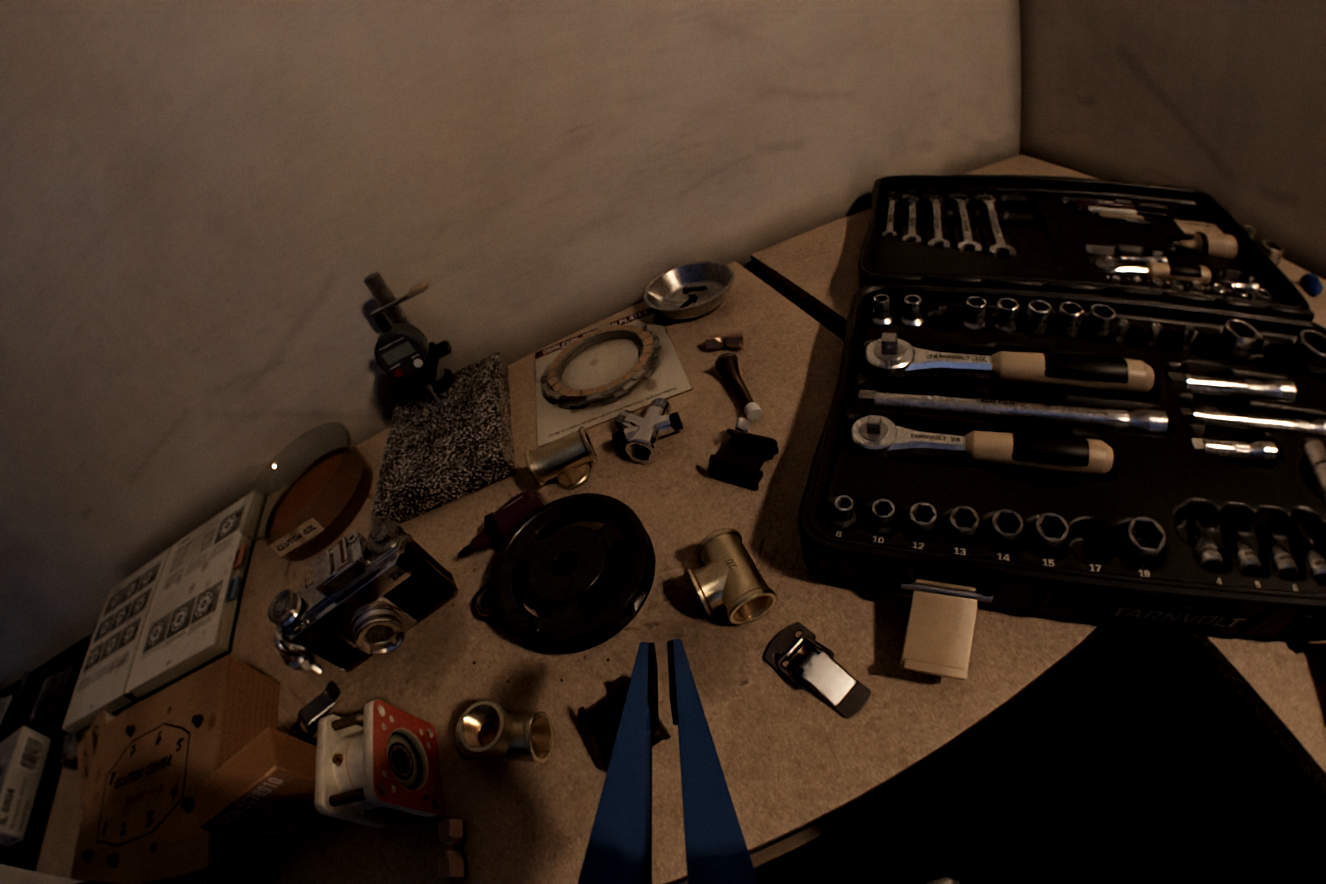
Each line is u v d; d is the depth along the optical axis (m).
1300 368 0.246
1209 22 0.314
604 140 0.547
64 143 0.299
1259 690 0.163
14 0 0.191
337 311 0.554
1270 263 0.310
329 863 0.257
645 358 0.548
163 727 0.300
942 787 0.817
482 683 0.343
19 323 0.364
